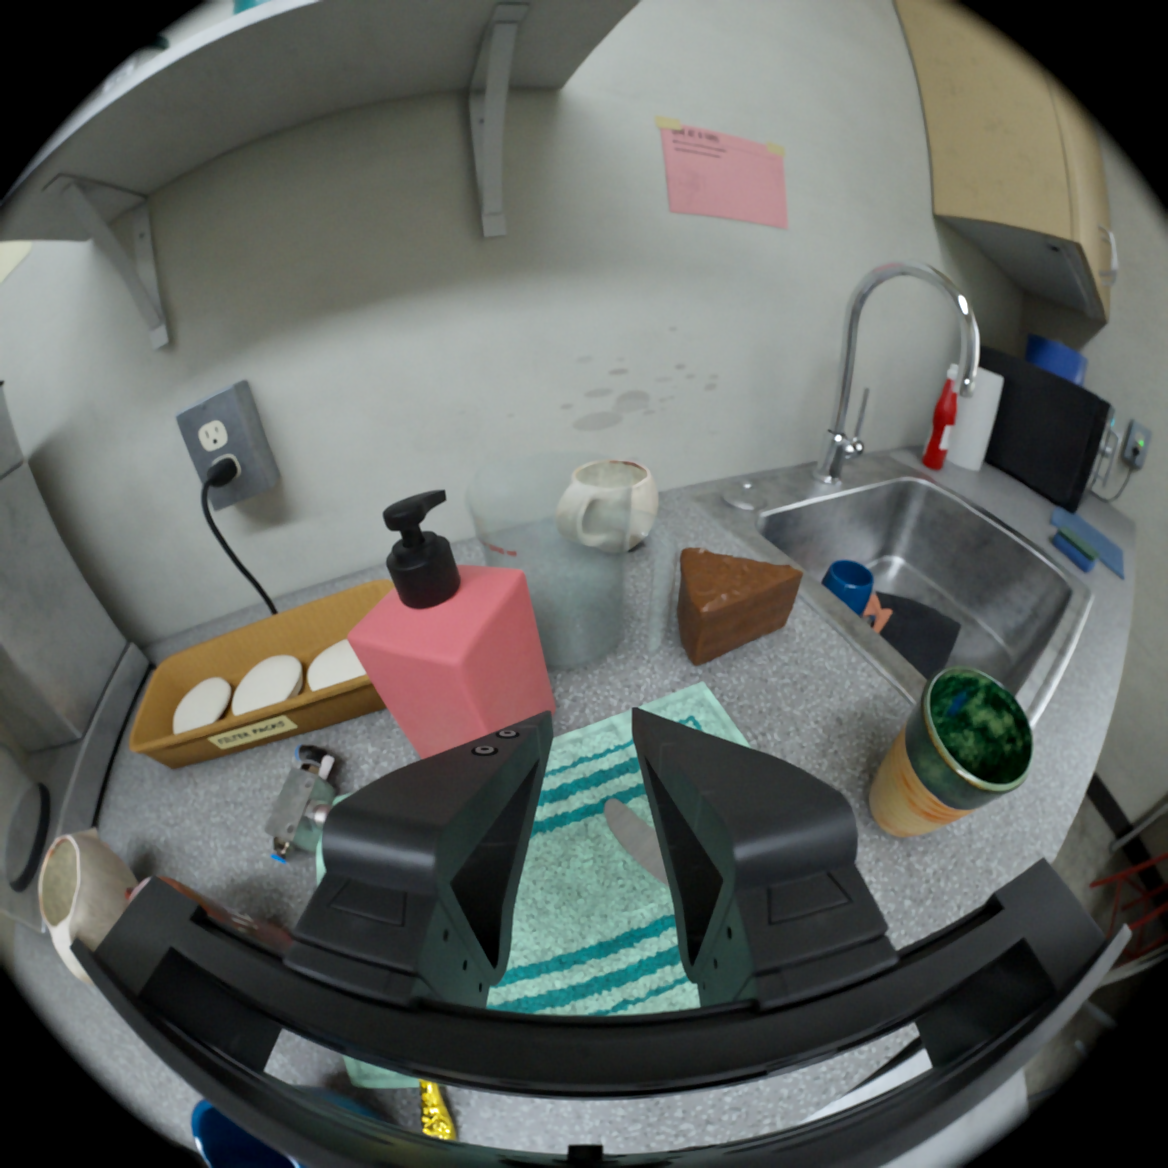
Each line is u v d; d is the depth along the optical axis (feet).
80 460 0.757
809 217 1.245
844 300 1.568
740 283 1.399
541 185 0.973
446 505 1.585
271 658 1.098
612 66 0.677
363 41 0.260
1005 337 2.145
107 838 0.532
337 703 0.917
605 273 1.244
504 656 0.694
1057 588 1.153
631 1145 0.220
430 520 1.596
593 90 0.747
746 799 0.172
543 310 1.267
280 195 0.677
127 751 0.809
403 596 0.624
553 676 1.077
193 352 0.848
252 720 0.822
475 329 1.232
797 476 1.941
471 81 0.585
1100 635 0.801
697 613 0.942
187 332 0.796
